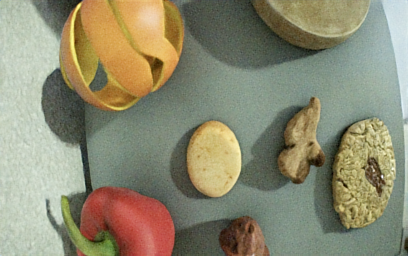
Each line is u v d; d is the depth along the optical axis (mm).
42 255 95
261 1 122
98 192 98
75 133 165
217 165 134
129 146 153
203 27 147
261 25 142
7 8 75
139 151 152
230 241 116
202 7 147
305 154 124
